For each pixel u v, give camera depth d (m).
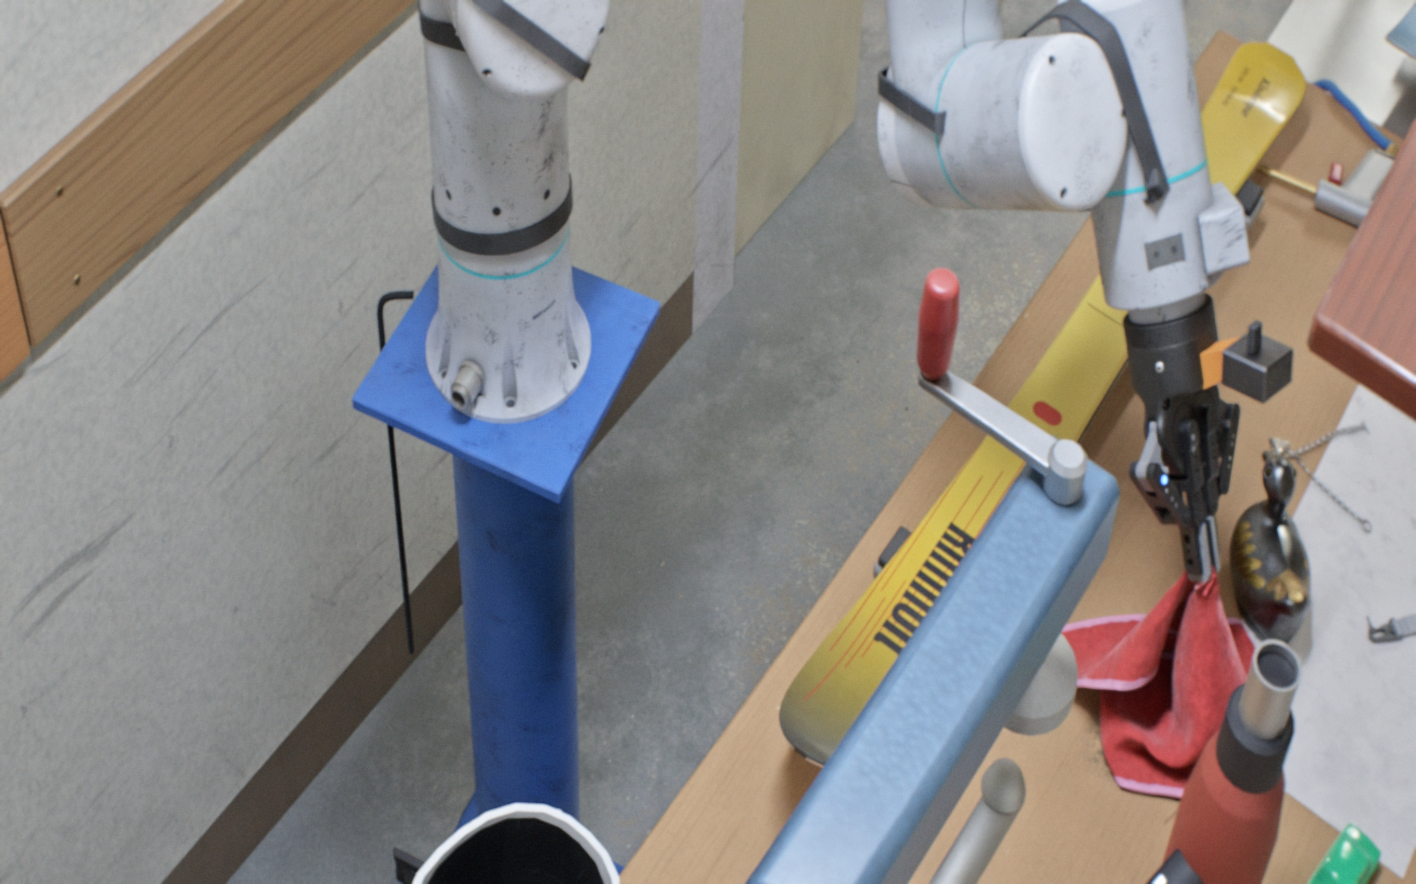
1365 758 1.512
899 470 2.935
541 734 2.002
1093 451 1.708
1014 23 3.576
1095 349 1.688
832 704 1.470
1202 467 1.420
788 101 3.154
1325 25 2.233
